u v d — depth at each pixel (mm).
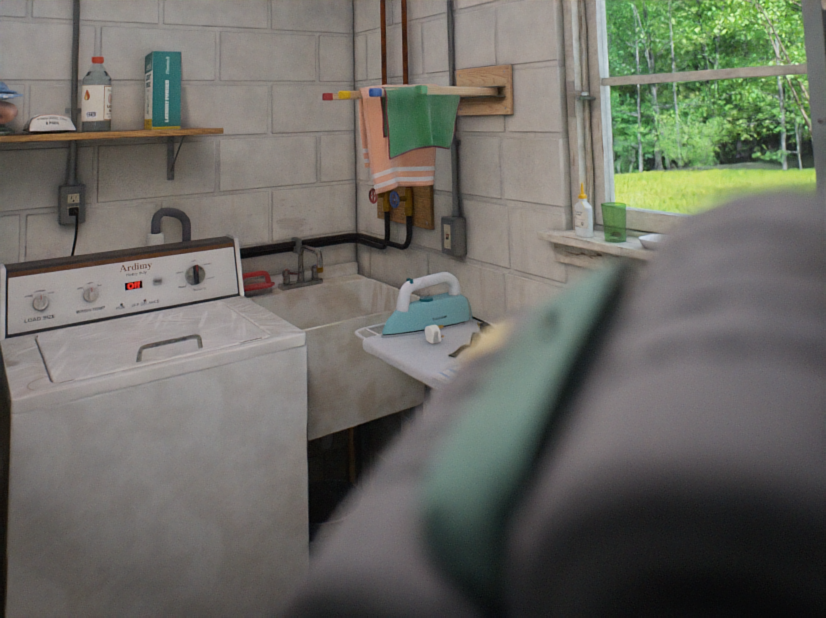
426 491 131
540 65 1947
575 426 115
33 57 2179
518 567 107
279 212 2602
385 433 2555
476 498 120
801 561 82
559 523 100
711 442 91
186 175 2418
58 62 2218
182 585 1605
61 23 2238
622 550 94
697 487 88
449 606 119
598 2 1885
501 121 2072
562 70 1897
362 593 125
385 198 2522
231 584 1669
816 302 116
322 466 2611
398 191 2500
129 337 1839
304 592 135
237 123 2541
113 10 2329
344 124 2797
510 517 114
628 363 121
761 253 134
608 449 99
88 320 1982
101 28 2304
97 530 1516
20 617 1421
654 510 90
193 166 2434
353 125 2821
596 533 96
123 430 1564
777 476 84
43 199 2158
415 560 127
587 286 169
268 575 1722
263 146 2590
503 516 115
